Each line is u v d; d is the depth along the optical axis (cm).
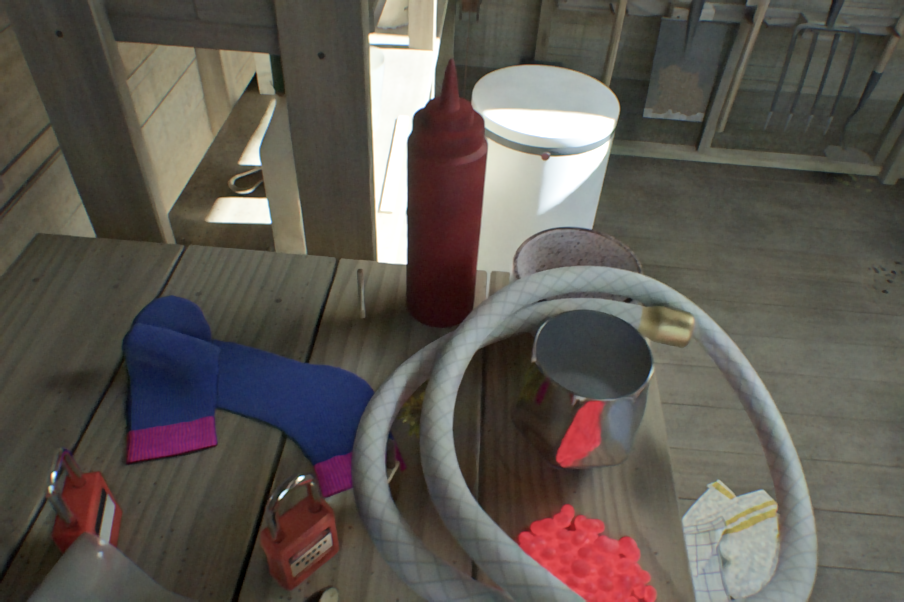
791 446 42.0
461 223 47.2
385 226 85.7
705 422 157.4
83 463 43.9
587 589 37.6
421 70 117.0
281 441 46.2
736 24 208.8
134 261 57.9
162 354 46.8
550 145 131.7
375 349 52.3
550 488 44.5
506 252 151.6
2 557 39.3
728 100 214.9
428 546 41.2
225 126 100.5
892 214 222.3
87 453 44.4
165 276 56.9
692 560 131.3
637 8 202.6
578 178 138.8
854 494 145.8
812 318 184.6
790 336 179.2
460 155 43.8
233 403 47.5
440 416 37.1
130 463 44.0
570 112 135.6
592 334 45.0
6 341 50.8
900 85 219.8
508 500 43.7
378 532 32.7
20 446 44.6
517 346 53.3
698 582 129.6
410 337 53.4
